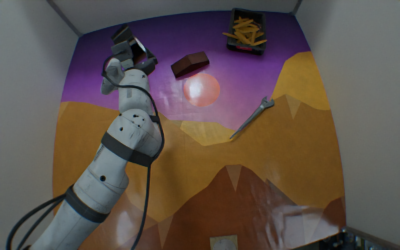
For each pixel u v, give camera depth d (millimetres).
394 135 357
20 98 478
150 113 316
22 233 373
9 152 406
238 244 555
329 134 673
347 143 596
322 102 718
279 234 560
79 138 684
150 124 245
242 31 782
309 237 546
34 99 559
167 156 662
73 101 742
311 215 574
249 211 594
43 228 485
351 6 452
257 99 725
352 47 508
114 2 725
